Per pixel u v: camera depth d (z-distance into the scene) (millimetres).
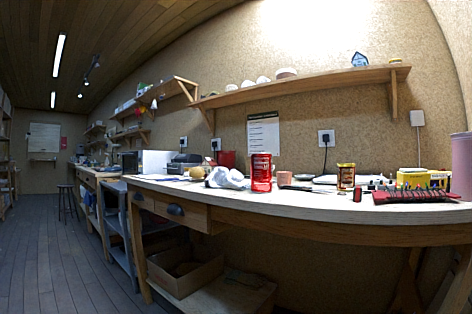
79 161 2625
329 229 359
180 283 803
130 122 2263
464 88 366
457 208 162
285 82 836
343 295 725
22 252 942
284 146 1015
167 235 1421
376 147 715
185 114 1540
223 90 1295
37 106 3000
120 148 2467
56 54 1391
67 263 1121
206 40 1433
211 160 1075
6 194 1755
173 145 1627
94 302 792
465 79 341
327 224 363
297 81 813
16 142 2713
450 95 445
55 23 985
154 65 1958
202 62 1445
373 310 592
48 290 693
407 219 232
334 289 765
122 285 1076
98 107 3595
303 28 930
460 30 258
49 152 3516
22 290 532
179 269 1110
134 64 2157
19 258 835
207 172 1043
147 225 1308
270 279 1014
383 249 643
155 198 751
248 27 1174
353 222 301
